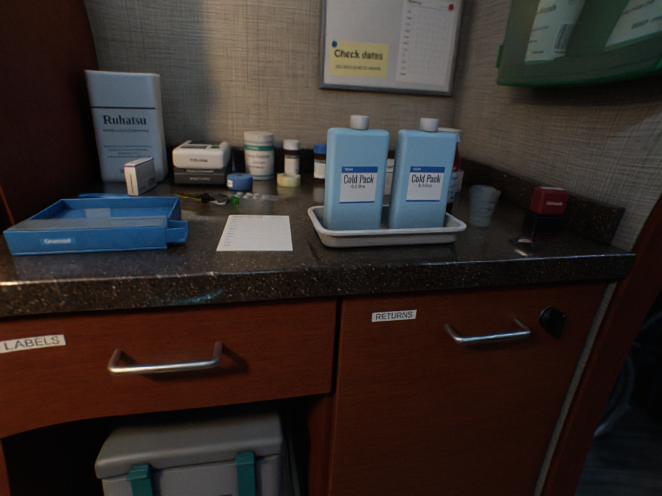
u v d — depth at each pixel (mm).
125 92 730
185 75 869
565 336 613
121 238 460
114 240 458
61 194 647
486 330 568
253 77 899
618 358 632
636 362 1262
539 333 597
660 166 534
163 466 611
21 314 397
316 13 877
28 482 542
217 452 624
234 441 634
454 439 649
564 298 580
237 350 489
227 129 931
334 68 919
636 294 583
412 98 998
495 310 557
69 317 426
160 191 733
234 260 458
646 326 1182
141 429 642
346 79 935
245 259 462
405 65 951
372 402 573
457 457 670
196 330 466
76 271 410
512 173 792
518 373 621
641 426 1473
